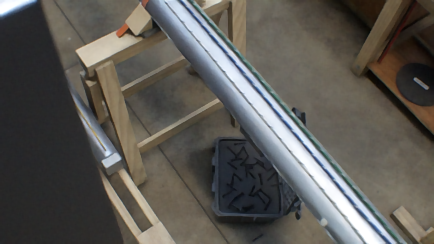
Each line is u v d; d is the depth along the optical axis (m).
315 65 2.836
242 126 1.557
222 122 2.618
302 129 1.500
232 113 1.565
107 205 1.208
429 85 2.663
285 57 2.849
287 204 2.231
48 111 0.761
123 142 2.107
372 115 2.700
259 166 2.377
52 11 2.902
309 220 2.391
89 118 1.949
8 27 0.580
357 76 2.814
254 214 2.250
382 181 2.514
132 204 2.371
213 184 2.307
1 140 0.746
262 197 2.303
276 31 2.937
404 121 2.696
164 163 2.484
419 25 2.907
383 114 2.708
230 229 2.344
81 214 1.156
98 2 2.956
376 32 2.499
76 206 1.103
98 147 1.891
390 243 1.334
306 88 2.756
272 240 2.332
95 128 1.929
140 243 1.825
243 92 1.540
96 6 2.940
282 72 2.797
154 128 2.574
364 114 2.700
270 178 2.342
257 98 1.539
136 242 2.285
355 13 3.038
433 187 2.517
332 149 2.584
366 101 2.741
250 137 1.541
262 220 2.338
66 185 0.993
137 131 2.560
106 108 2.087
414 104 2.612
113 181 2.421
